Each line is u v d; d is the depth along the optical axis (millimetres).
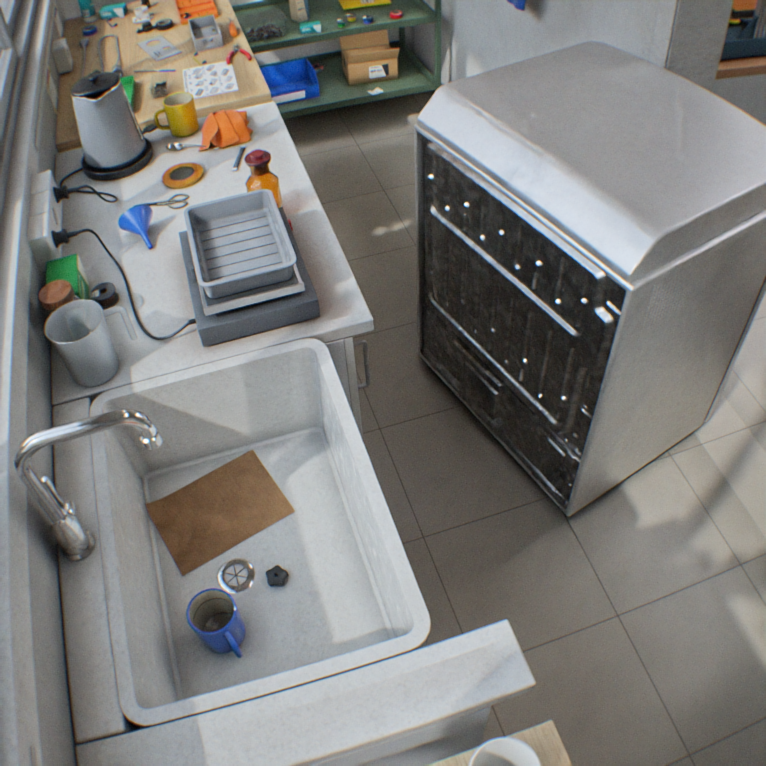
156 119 1775
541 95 1698
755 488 2079
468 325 2051
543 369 1815
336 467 1392
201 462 1425
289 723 888
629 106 1659
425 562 1989
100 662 944
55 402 1253
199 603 1158
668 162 1498
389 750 934
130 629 1001
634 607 1867
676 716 1669
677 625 1824
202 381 1293
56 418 1229
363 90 3397
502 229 1705
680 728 1648
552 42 2396
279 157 1724
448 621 1874
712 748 1608
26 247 1336
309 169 3249
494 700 903
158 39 2253
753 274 1678
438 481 2158
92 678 929
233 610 1125
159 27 2295
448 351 2230
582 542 2003
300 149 3365
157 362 1304
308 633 1191
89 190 1685
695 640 1793
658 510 2054
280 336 1332
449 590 1932
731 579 1896
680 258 1432
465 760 849
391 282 2728
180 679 1143
